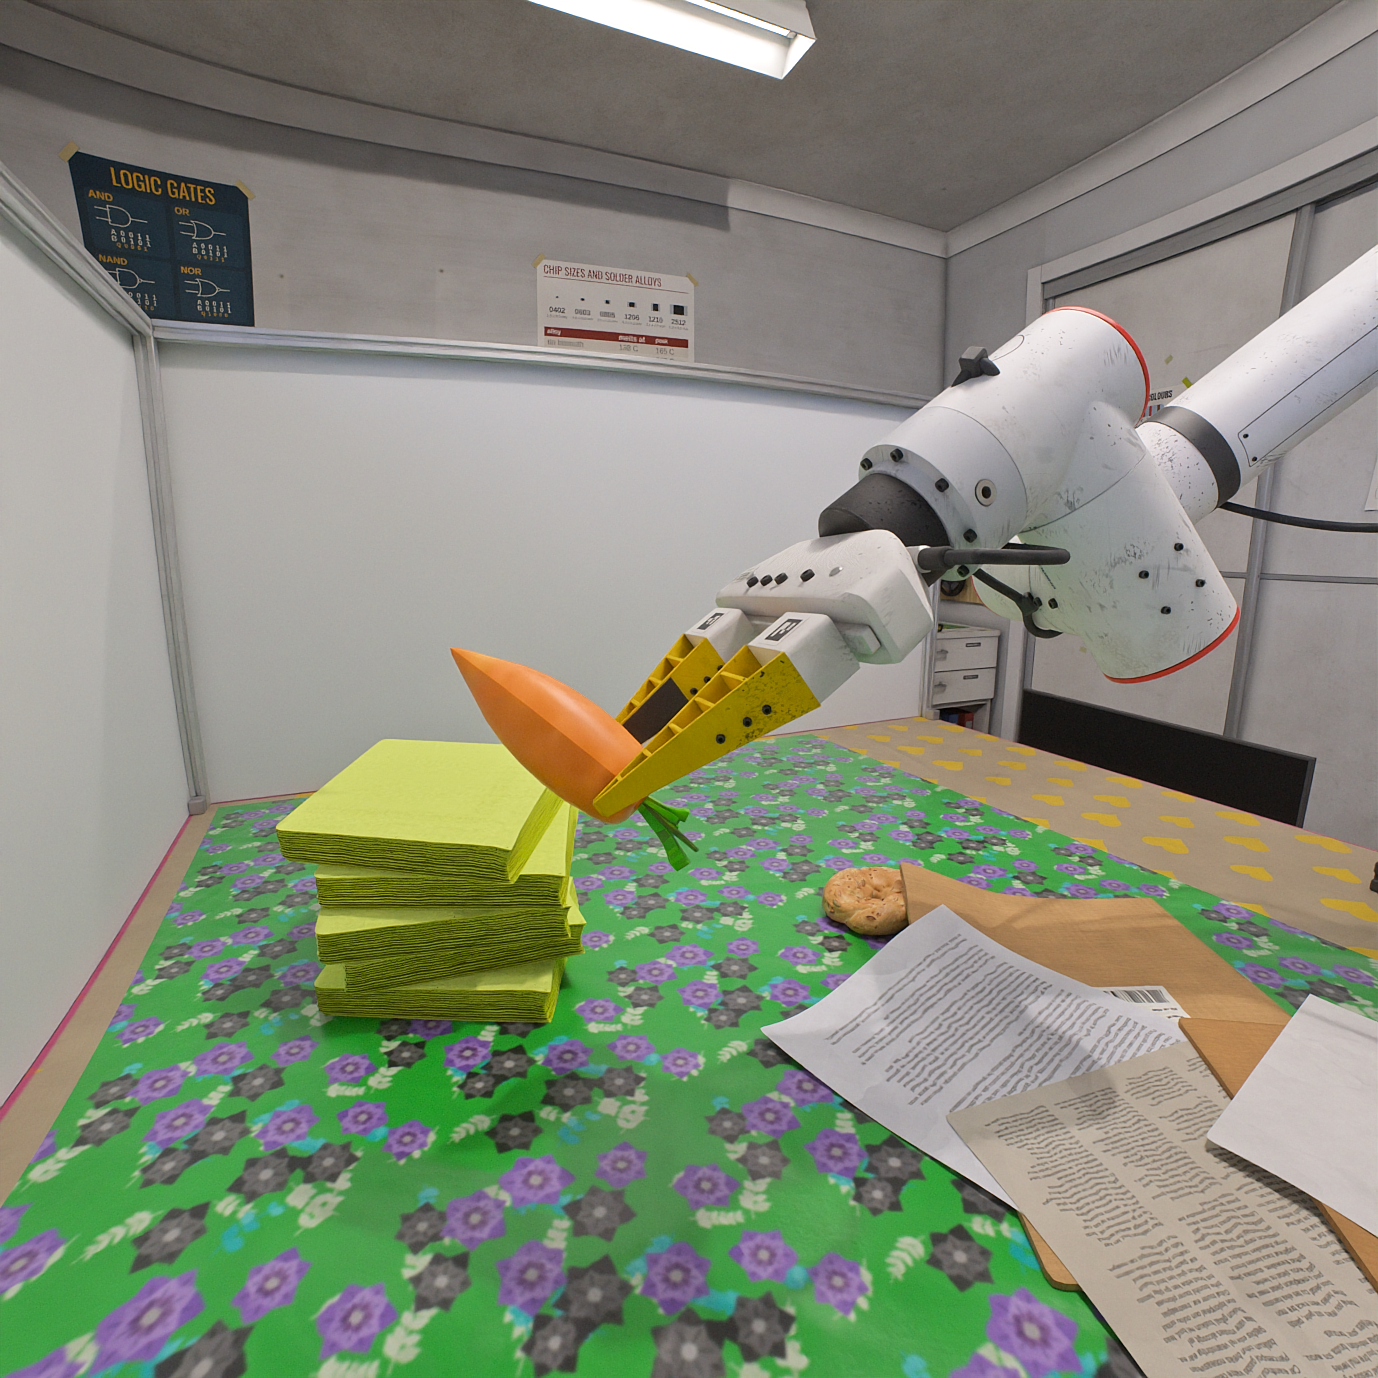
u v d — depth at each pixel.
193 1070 0.407
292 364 0.816
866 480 0.333
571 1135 0.375
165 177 1.875
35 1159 0.343
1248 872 0.684
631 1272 0.296
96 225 1.836
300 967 0.523
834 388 1.139
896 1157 0.360
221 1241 0.302
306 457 0.844
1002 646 2.962
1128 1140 0.357
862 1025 0.469
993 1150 0.356
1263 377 0.421
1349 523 0.423
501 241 2.277
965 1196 0.333
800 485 1.163
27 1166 0.340
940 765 1.060
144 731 0.685
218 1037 0.437
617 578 1.058
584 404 0.986
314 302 2.090
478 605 0.977
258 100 1.909
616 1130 0.380
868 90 1.948
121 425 0.675
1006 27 1.698
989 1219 0.320
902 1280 0.291
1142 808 0.871
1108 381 0.327
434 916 0.451
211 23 1.692
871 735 1.232
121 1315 0.273
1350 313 0.412
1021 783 0.975
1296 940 0.555
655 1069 0.430
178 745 0.810
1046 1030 0.451
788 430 1.134
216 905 0.610
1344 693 1.861
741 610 0.375
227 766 0.869
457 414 0.915
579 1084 0.415
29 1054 0.406
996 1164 0.346
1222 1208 0.316
